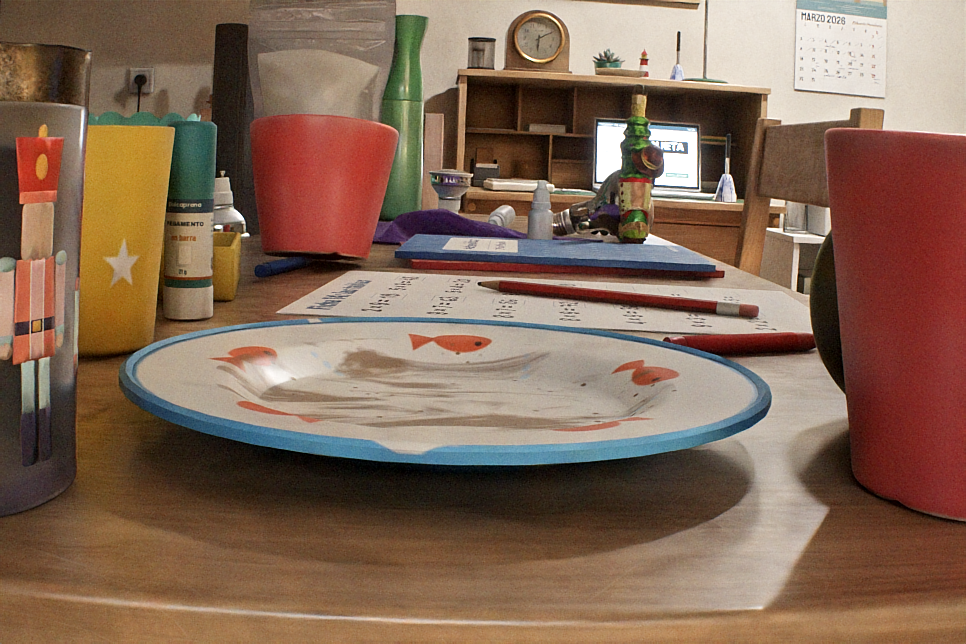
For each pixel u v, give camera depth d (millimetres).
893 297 259
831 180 282
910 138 245
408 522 255
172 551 225
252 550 230
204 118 1786
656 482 294
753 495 284
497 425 327
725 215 3238
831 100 3669
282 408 335
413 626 203
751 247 1374
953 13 3645
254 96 953
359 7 939
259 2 3539
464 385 382
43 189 232
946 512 260
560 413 345
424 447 251
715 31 3620
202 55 3553
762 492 287
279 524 248
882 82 3662
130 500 256
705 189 3451
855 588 217
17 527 230
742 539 249
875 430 275
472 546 240
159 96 3564
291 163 766
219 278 602
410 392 367
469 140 3609
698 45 3624
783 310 654
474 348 414
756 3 3613
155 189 434
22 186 226
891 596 212
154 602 201
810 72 3647
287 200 770
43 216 234
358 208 782
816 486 292
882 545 244
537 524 257
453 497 275
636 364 381
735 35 3625
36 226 232
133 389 294
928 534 251
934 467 260
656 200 2922
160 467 286
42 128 229
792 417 376
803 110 3670
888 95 3675
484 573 224
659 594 215
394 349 410
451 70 3600
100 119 1324
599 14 3596
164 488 268
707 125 3637
